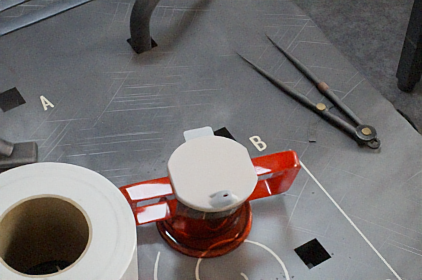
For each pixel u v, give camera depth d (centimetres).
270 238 100.9
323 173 105.9
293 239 100.9
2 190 90.4
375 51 229.9
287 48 116.6
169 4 120.4
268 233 101.3
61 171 91.9
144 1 110.7
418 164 107.0
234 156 94.2
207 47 116.3
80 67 114.0
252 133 108.9
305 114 110.7
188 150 94.5
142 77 113.3
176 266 98.7
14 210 89.7
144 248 99.9
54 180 91.2
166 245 100.1
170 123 109.5
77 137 108.0
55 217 92.5
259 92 112.4
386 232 101.7
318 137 108.8
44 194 90.3
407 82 219.5
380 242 101.0
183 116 110.1
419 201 104.1
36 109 110.2
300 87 113.0
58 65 114.1
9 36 116.6
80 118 109.6
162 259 99.2
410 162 107.1
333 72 114.5
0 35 116.4
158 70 114.0
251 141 108.3
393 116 110.8
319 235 101.3
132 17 111.8
